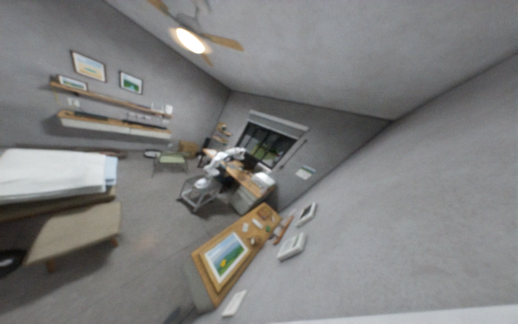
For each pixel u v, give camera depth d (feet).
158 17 3.558
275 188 6.835
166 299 2.744
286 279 1.002
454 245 0.428
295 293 0.797
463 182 0.590
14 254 2.496
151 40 5.014
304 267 0.958
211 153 7.894
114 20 4.202
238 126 8.607
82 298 2.360
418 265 0.455
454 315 0.298
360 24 1.695
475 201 0.490
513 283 0.295
